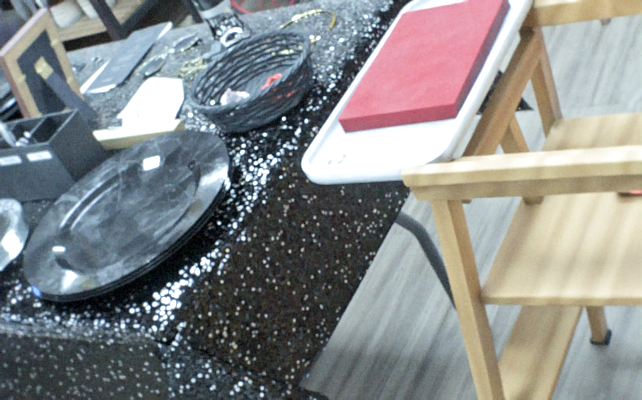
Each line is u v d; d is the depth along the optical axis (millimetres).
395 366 2018
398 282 2224
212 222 1276
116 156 1482
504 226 2212
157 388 1253
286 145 1347
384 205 1523
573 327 1452
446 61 1212
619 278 1133
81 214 1421
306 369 1352
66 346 1280
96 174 1470
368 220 1485
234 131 1440
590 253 1188
